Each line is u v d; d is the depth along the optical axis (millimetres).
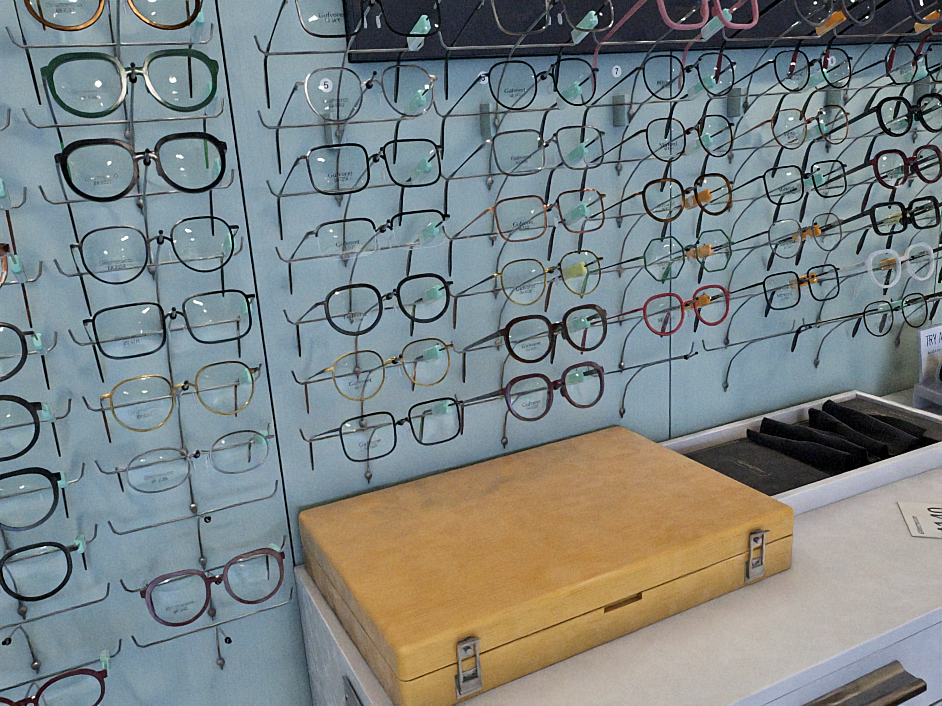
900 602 802
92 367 808
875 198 1241
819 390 1281
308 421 919
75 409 809
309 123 848
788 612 799
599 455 1014
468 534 844
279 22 813
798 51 946
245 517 912
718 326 1159
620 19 953
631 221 1053
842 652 737
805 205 1151
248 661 952
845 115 998
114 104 639
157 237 682
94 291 793
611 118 1006
